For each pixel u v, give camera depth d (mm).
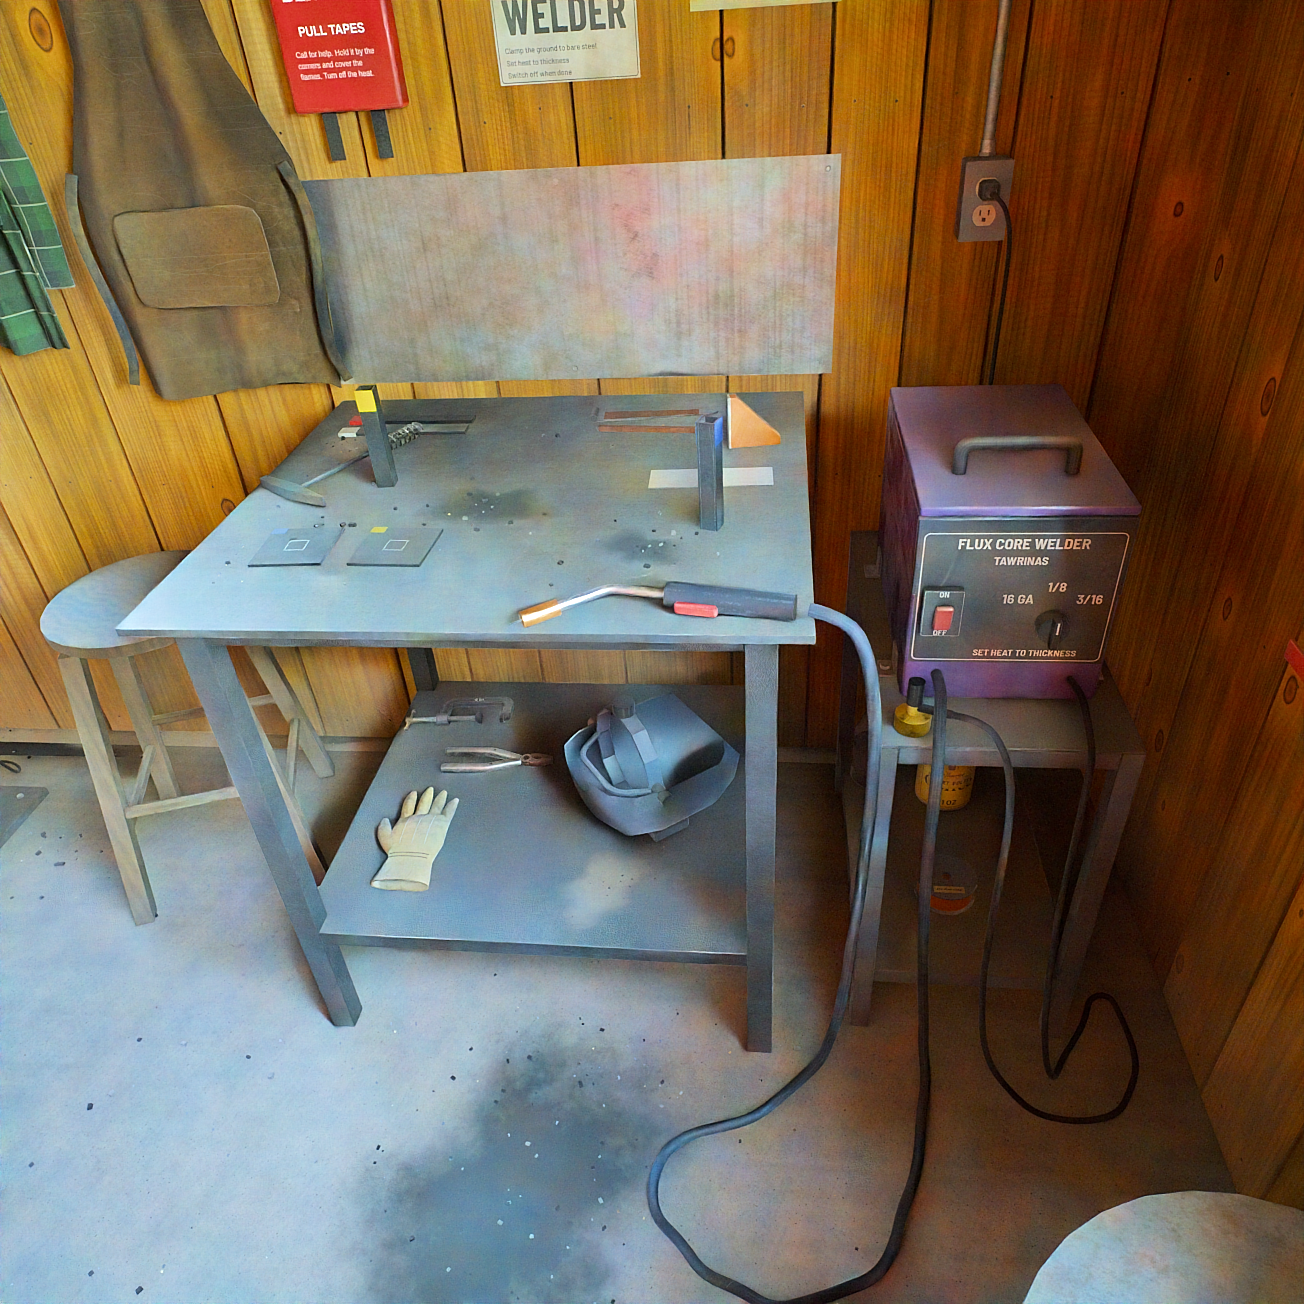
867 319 1673
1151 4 1382
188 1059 1669
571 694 2034
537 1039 1659
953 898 1612
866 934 1505
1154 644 1718
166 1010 1753
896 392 1511
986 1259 1339
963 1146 1467
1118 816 1313
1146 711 1751
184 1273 1387
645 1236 1390
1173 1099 1507
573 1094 1572
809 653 2112
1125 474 1781
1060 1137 1469
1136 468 1773
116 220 1632
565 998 1722
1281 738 1286
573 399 1730
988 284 1619
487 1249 1387
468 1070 1620
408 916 1574
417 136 1583
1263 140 1355
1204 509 1526
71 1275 1394
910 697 1277
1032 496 1200
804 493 1370
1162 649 1683
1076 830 1299
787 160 1544
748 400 1674
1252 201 1384
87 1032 1725
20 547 2148
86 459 2001
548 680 2203
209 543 1355
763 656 1152
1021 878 1689
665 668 2148
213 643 1232
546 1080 1594
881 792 1335
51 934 1914
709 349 1730
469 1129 1534
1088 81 1442
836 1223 1389
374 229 1674
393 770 1871
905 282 1632
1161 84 1435
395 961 1810
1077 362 1676
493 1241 1395
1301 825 1235
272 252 1665
